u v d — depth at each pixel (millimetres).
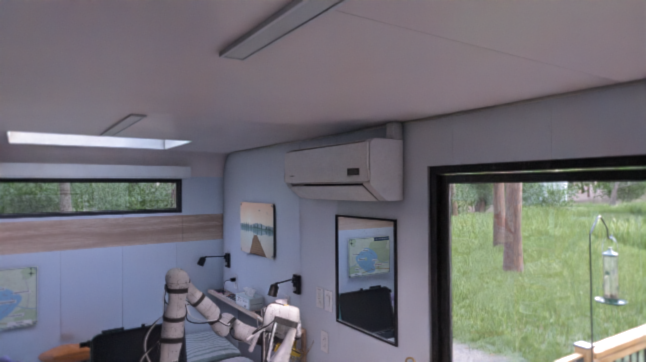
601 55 1032
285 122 2052
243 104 1602
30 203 24938
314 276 2692
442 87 1346
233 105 1621
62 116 1859
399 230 2084
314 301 2692
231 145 3161
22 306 3115
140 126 2165
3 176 3014
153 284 3601
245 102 1565
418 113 1822
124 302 3484
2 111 1737
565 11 770
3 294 3059
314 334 2692
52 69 1126
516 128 1591
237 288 3654
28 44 932
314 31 855
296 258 2870
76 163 3298
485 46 956
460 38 902
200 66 1099
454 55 1019
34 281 3153
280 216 3050
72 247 3297
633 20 817
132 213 3532
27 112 1760
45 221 3208
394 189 2030
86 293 3343
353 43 928
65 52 986
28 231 3153
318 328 2656
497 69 1145
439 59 1050
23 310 3118
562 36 898
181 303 1951
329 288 2560
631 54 1028
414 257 2004
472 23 820
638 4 746
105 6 737
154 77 1207
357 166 2008
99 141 3159
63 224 3267
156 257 3615
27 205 24889
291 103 1587
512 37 900
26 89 1353
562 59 1061
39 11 759
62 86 1313
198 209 3805
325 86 1322
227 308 3678
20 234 3129
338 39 902
